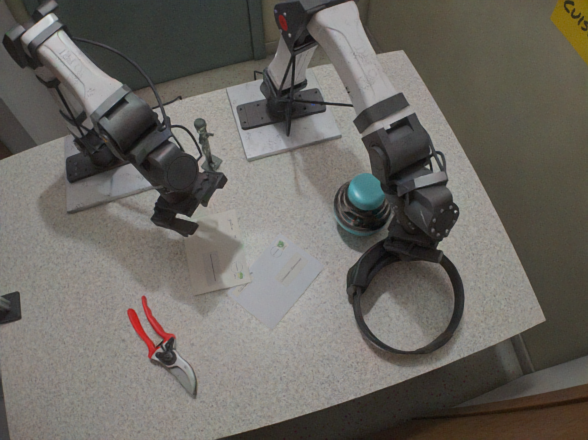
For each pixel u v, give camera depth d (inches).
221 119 40.10
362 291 31.03
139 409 29.46
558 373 40.70
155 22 69.30
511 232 55.40
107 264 34.23
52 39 21.99
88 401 29.58
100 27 66.10
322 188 36.88
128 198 36.76
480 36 49.21
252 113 39.20
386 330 31.82
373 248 30.68
